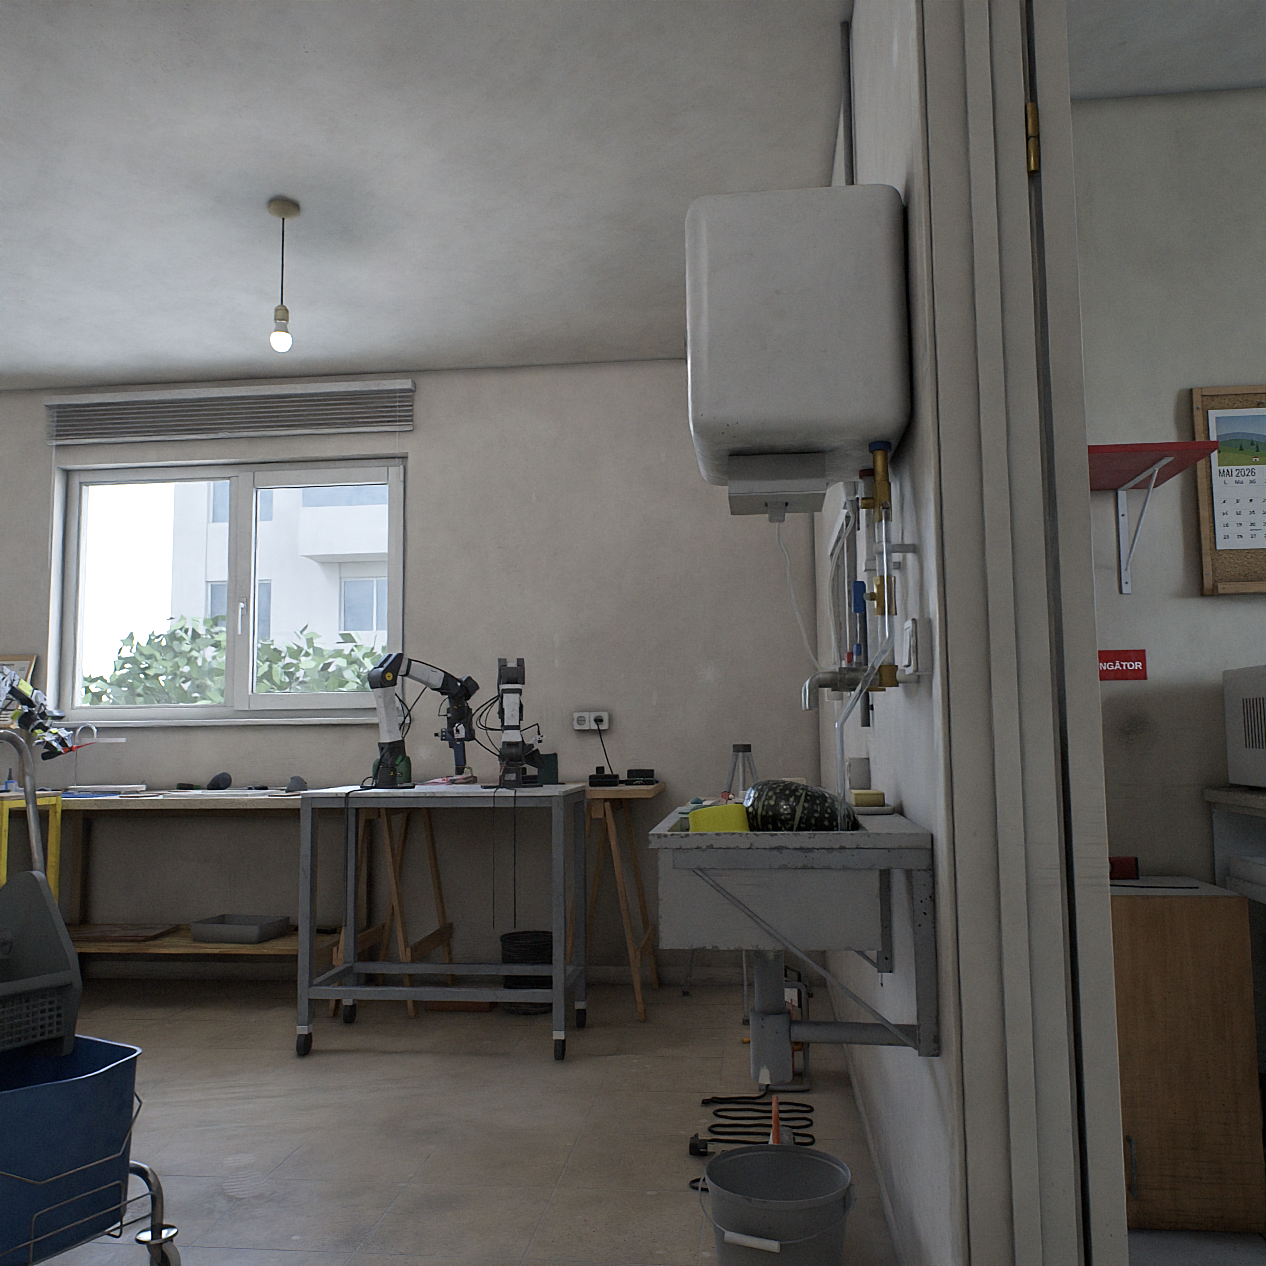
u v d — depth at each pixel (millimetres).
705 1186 2409
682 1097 3001
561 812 3408
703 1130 2750
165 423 4771
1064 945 1316
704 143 2912
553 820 3408
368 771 4561
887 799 2050
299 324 4148
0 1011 2007
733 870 1543
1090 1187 1283
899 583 1809
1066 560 1350
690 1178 2453
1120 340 2667
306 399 4740
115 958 4602
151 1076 3246
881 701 2116
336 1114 2901
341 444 4705
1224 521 2589
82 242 3446
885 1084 2194
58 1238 1877
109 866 4642
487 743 4519
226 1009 4043
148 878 4619
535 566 4566
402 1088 3107
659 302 3978
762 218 1616
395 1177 2478
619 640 4500
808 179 3107
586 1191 2390
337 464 4788
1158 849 2552
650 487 4545
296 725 4612
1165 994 2210
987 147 1390
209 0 2326
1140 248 2683
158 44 2471
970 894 1321
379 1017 3901
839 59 2555
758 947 1530
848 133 2394
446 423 4664
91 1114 1919
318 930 4291
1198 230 2672
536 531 4579
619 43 2487
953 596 1356
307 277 3727
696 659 4460
